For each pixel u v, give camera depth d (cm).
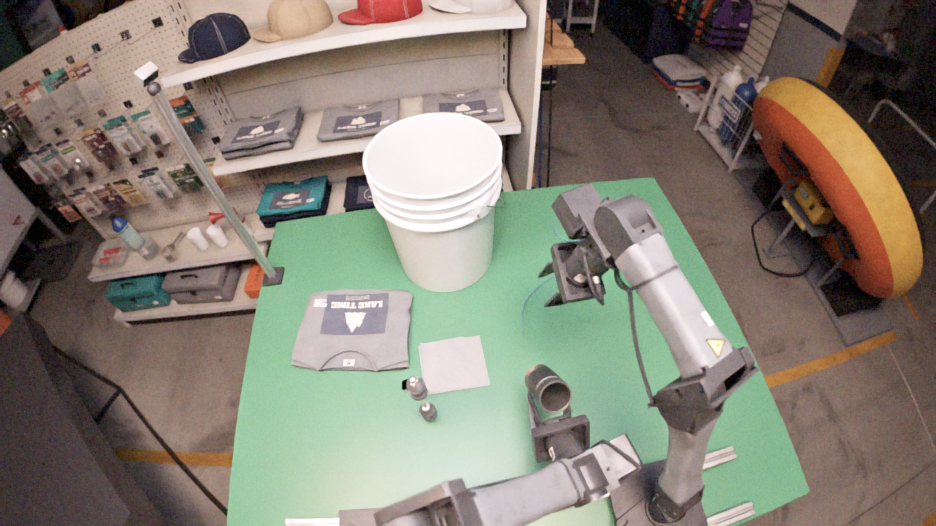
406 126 91.3
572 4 382.2
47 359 99.7
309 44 99.7
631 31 379.6
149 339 183.9
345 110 140.0
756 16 235.3
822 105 123.4
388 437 80.5
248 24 113.6
